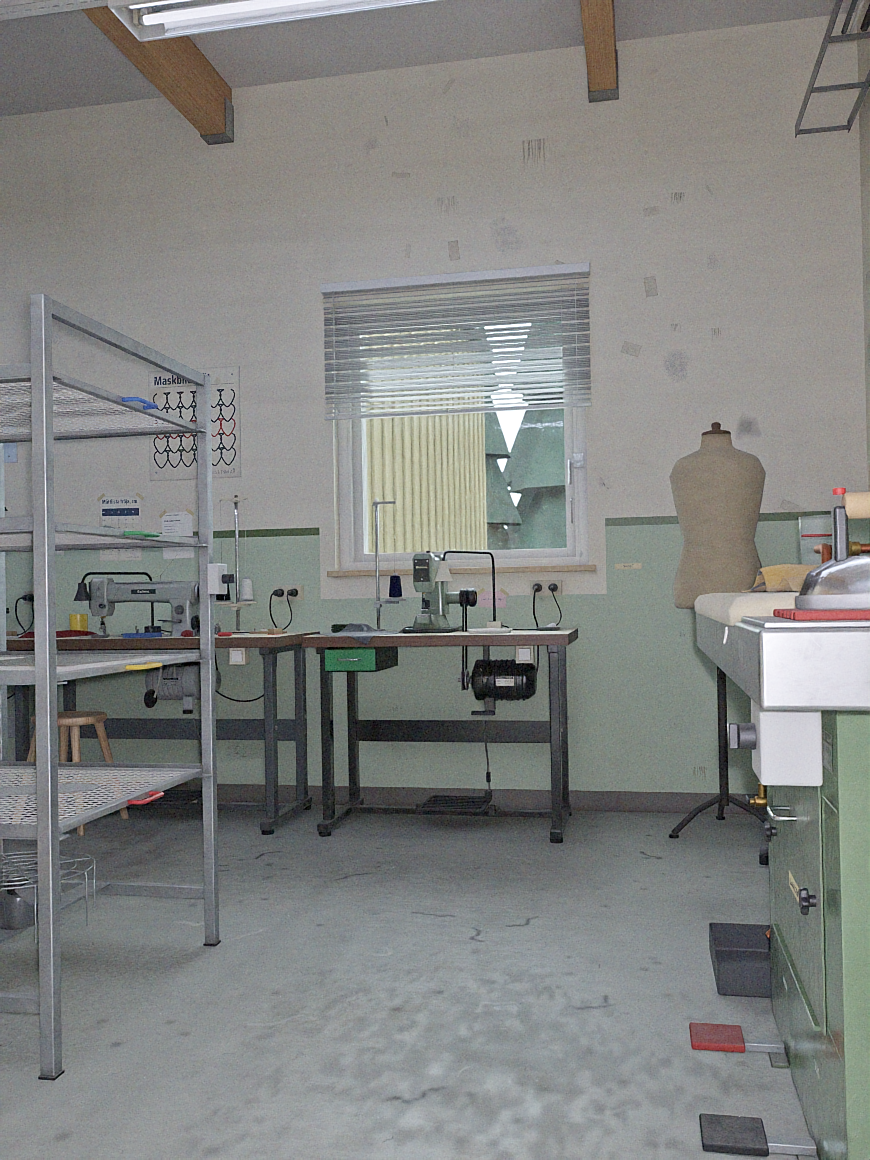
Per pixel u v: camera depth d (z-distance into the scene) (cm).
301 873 337.3
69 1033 215.5
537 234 433.2
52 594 197.4
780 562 412.6
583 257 429.3
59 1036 196.6
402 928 279.6
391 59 438.4
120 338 226.6
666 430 422.0
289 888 320.2
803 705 105.9
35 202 479.7
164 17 330.8
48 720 195.5
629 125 426.0
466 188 439.4
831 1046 138.4
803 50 412.7
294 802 429.6
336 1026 216.6
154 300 467.4
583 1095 184.9
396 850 365.5
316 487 451.4
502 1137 171.1
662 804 419.8
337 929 279.8
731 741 123.1
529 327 430.8
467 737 421.3
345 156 450.1
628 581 424.4
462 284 437.5
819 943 144.0
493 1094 185.9
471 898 306.1
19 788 240.1
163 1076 195.3
